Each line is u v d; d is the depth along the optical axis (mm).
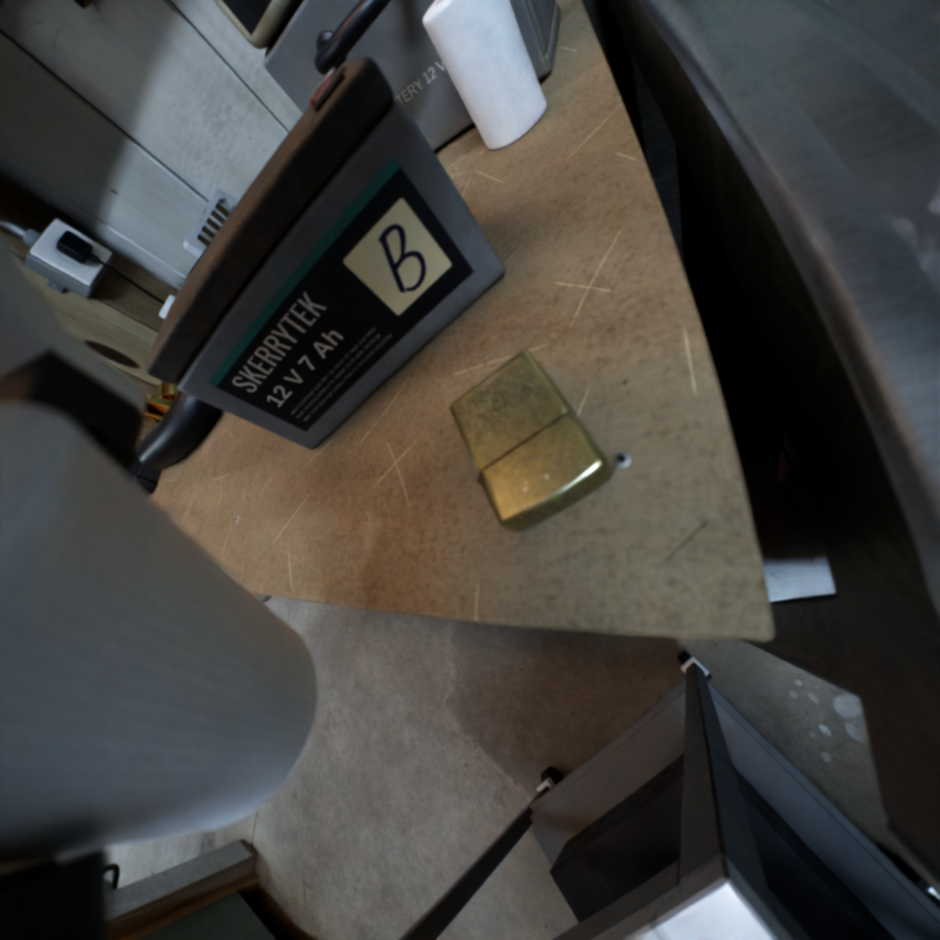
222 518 262
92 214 522
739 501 81
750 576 75
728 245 121
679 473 91
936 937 304
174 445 347
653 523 91
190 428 337
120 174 461
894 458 54
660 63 145
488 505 124
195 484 333
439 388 161
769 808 418
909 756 54
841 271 65
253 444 272
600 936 125
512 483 106
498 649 975
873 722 67
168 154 439
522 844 764
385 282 144
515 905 722
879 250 62
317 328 150
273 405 174
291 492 209
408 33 193
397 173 115
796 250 74
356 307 149
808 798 413
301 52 209
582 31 204
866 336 60
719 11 112
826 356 70
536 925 685
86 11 300
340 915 950
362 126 102
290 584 179
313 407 183
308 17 191
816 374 76
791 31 91
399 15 185
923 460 50
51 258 473
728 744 485
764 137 85
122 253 592
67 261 490
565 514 107
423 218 129
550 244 150
